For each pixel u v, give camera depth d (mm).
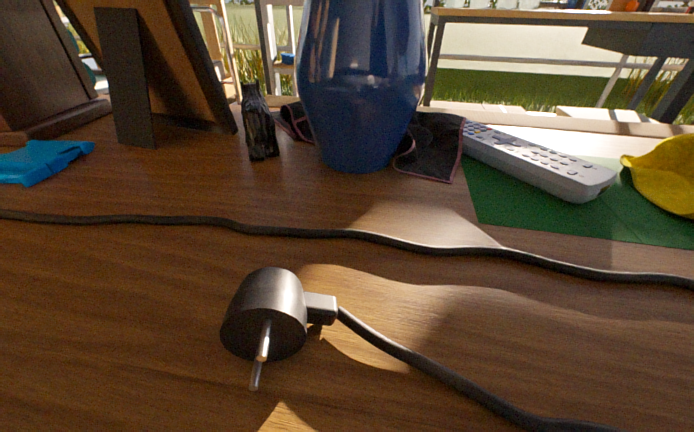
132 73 299
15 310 157
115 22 285
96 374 131
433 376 129
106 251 194
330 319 145
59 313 156
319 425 117
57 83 357
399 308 163
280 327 125
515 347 146
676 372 137
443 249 194
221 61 2481
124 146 332
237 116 427
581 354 143
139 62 292
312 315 143
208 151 326
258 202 246
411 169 298
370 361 138
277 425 117
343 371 134
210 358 138
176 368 134
